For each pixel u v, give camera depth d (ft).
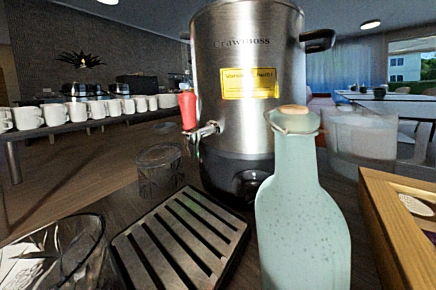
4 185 3.533
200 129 0.600
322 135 3.003
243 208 0.682
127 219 0.643
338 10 9.758
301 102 0.724
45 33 7.487
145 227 0.594
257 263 0.468
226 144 0.663
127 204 0.729
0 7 8.204
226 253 0.459
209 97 0.691
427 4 9.364
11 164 3.487
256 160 0.630
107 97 8.068
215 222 0.566
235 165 0.648
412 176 0.873
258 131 0.626
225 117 0.651
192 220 0.578
